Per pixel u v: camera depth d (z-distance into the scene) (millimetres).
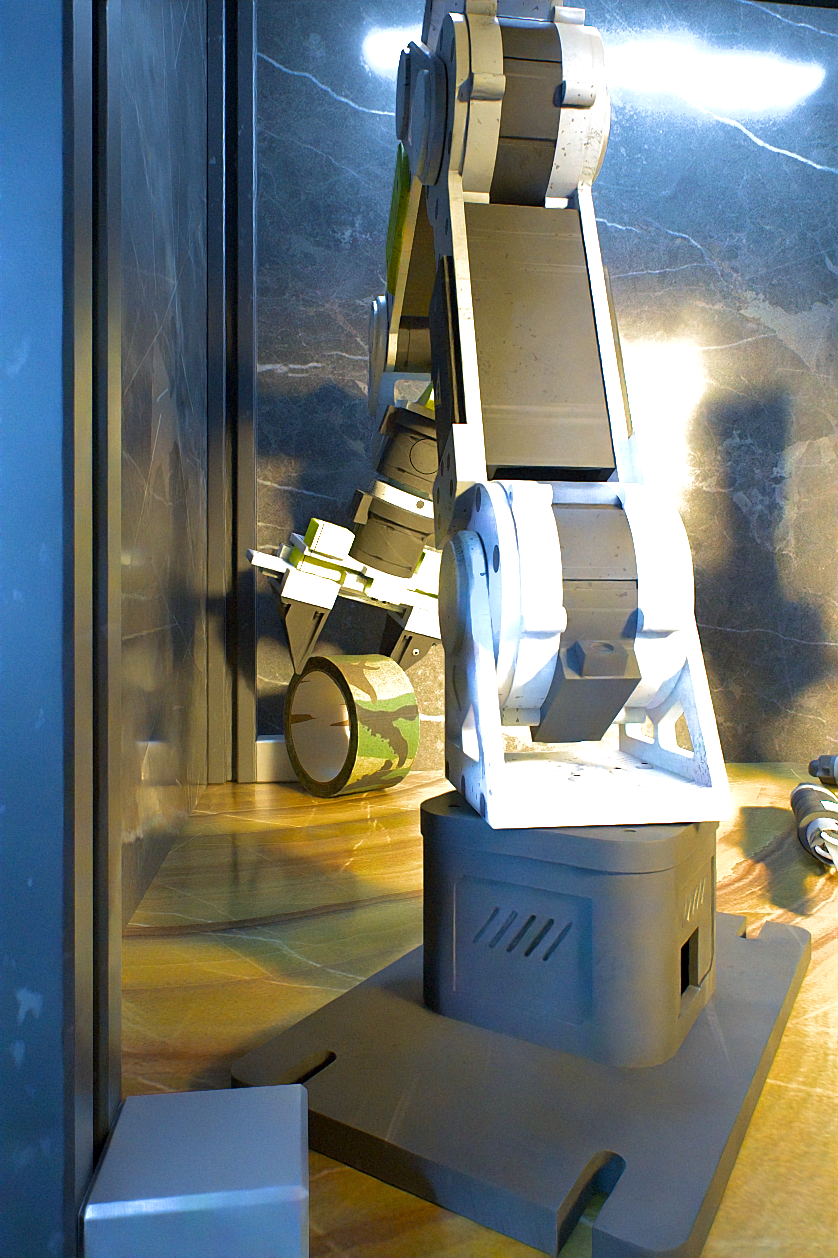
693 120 788
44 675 139
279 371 737
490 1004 256
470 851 260
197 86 628
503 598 256
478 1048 245
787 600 801
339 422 744
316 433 741
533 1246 181
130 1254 143
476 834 258
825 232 806
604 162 776
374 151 748
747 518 796
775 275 799
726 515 793
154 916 384
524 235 345
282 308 737
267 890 421
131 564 382
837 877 441
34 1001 139
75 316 142
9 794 139
